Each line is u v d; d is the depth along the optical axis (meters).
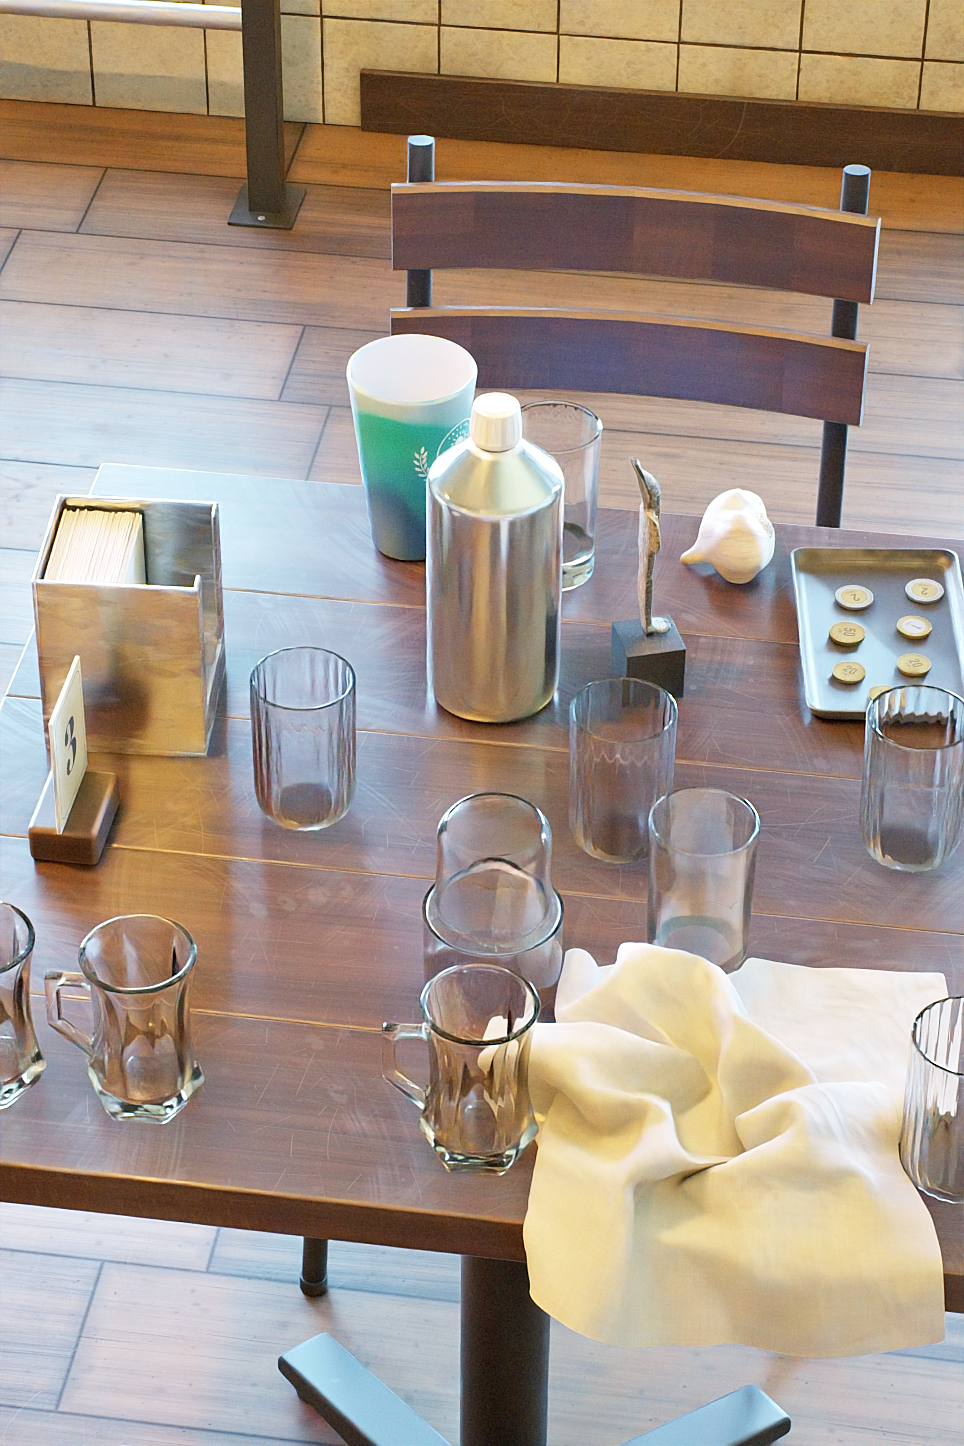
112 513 2.281
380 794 2.253
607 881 2.185
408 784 2.261
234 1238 2.981
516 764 2.277
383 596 2.423
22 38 4.518
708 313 4.160
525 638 2.268
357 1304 2.922
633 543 2.473
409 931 2.148
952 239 4.296
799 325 4.139
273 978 2.115
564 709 2.323
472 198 2.771
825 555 2.449
